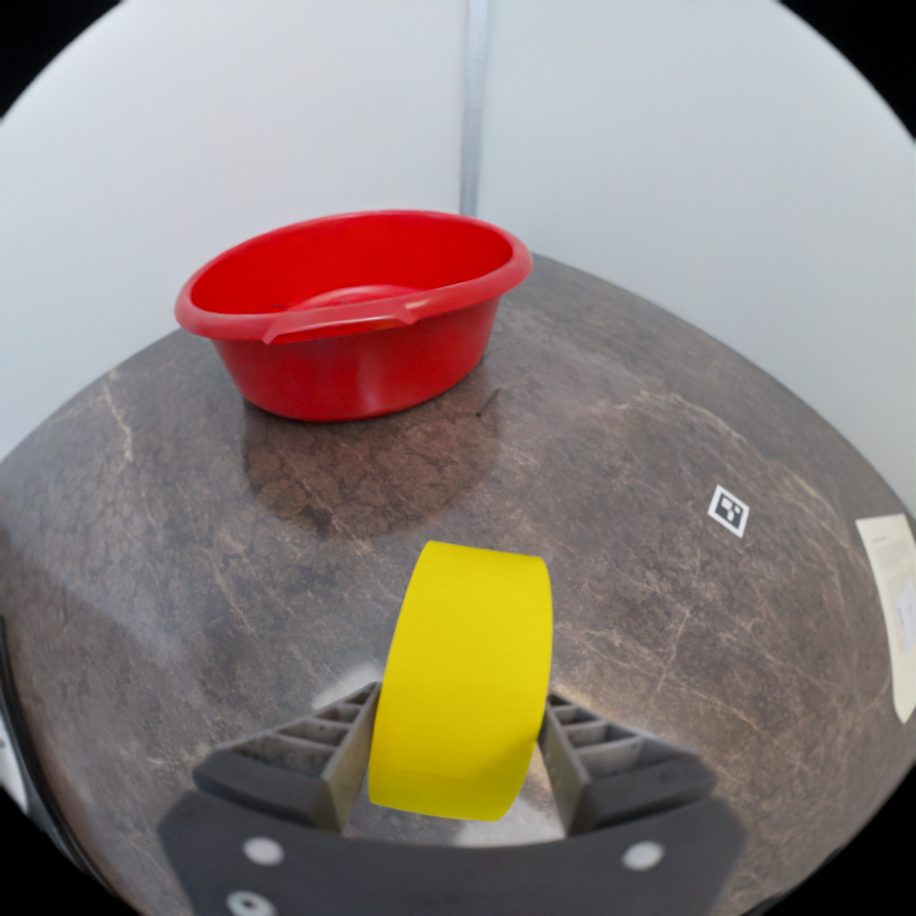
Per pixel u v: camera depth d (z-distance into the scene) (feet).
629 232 1.896
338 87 1.344
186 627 0.687
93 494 0.910
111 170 0.803
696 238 1.586
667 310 2.006
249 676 0.639
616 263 2.099
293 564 0.845
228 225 1.565
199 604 0.736
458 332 1.038
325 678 0.664
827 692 0.482
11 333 0.772
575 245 2.243
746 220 1.270
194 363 1.440
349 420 1.143
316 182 1.762
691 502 1.004
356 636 0.738
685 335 1.786
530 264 1.078
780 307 1.385
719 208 1.357
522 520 0.961
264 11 0.600
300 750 0.218
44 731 0.279
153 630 0.658
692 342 1.738
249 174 1.439
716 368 1.576
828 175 0.652
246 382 1.039
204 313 0.792
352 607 0.784
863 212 0.588
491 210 2.550
